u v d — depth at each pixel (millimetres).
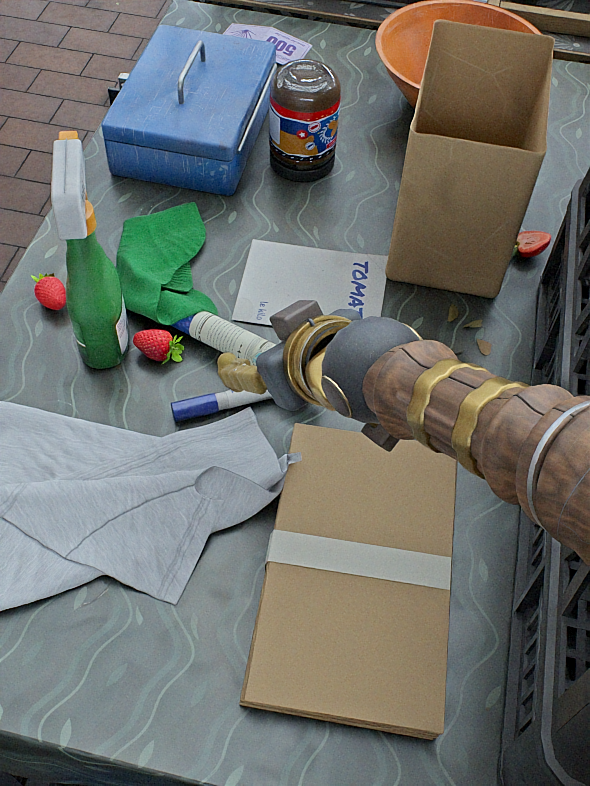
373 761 664
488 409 438
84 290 795
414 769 662
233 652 710
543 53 919
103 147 1083
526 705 678
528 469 393
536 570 707
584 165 1093
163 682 694
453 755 669
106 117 998
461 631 727
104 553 747
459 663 711
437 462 797
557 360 803
